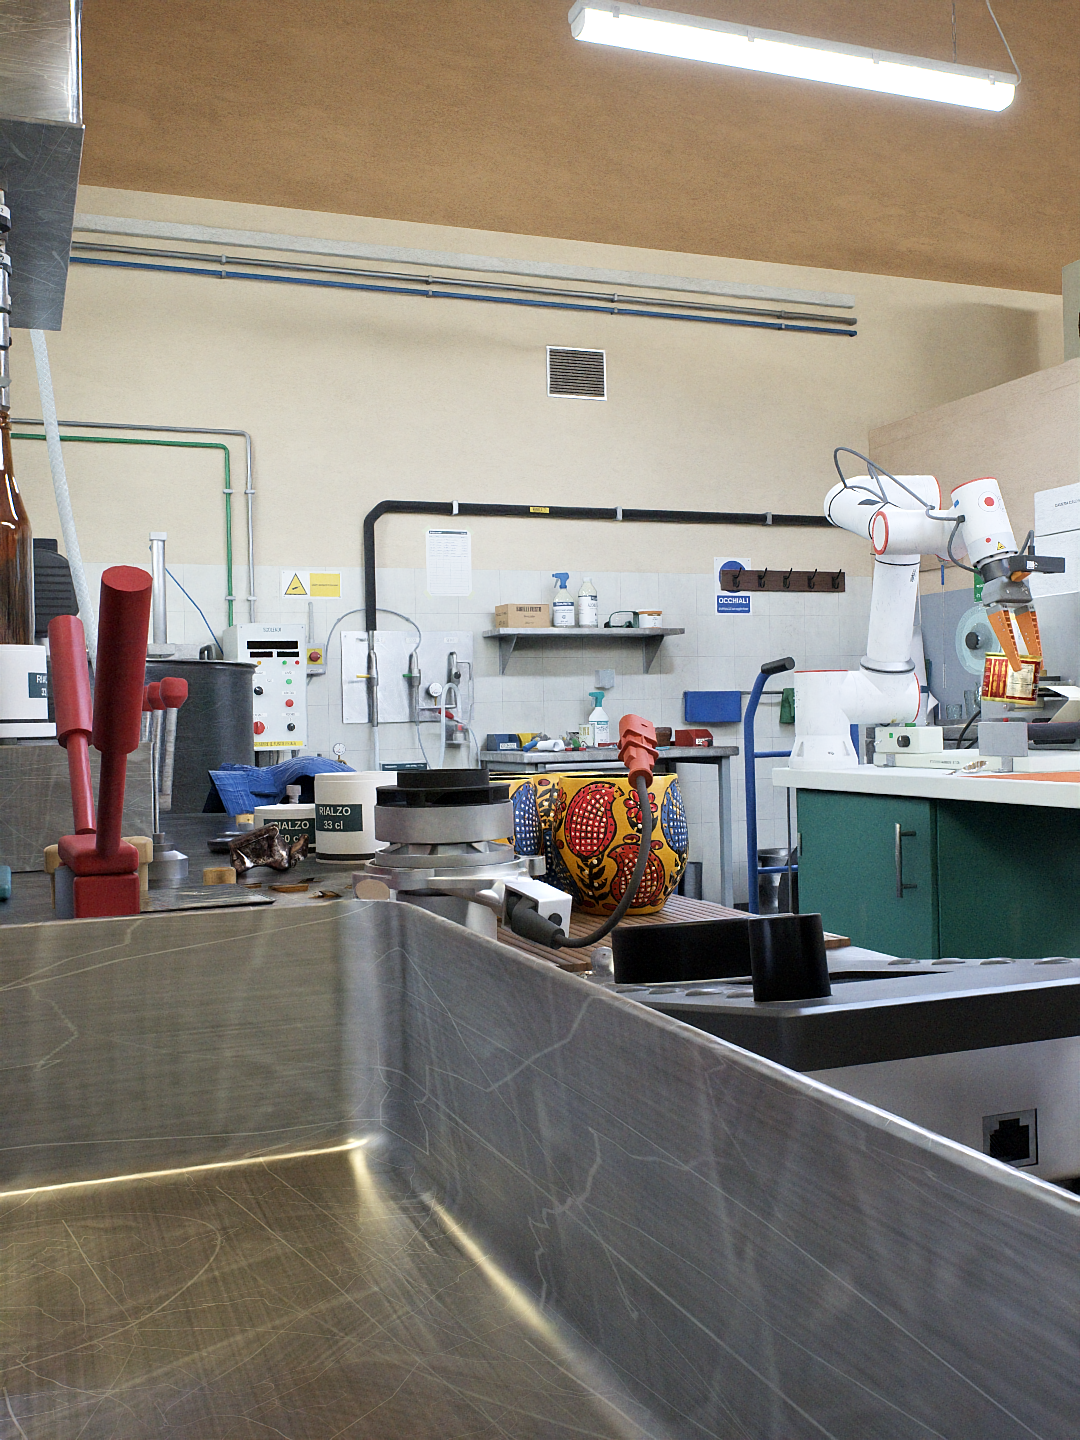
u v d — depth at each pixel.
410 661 6.040
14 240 1.484
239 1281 0.290
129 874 0.698
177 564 5.694
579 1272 0.254
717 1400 0.204
